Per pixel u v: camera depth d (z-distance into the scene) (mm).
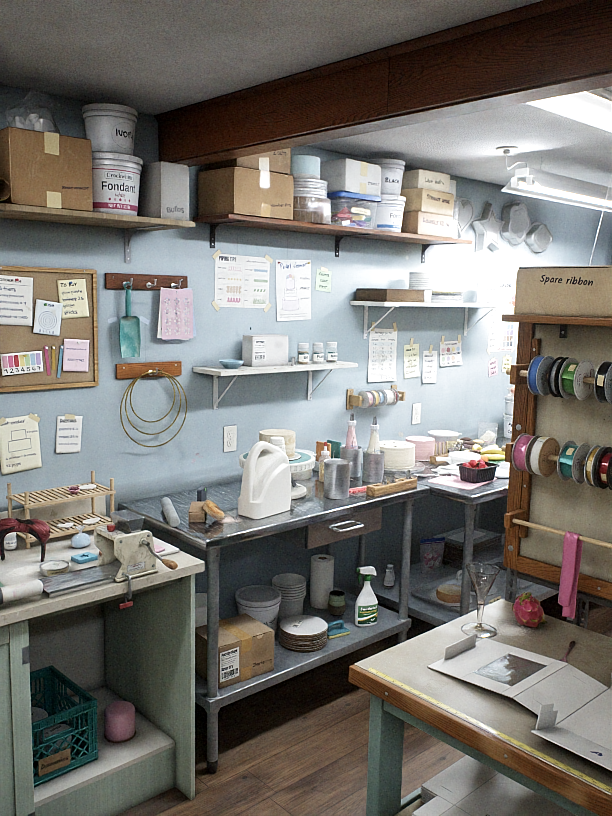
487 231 4446
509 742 1504
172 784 2745
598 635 1996
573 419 2023
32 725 2420
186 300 3134
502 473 3697
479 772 1992
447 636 1970
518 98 1912
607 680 1759
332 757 2951
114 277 2934
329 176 3426
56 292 2788
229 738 3062
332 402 3836
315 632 3179
